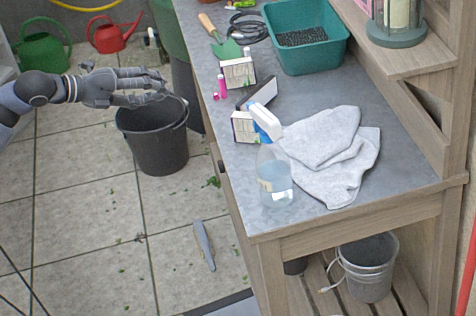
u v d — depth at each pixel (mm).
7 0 3278
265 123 1232
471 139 1413
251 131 1493
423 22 1291
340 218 1362
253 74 1686
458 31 1201
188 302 2209
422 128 1448
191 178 2694
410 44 1251
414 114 1475
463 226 1576
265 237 1311
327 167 1439
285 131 1512
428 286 1952
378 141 1508
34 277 2295
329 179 1399
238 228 2179
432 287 1710
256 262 2064
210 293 2238
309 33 1899
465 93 1296
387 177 1425
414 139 1514
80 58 3425
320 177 1397
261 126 1253
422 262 1952
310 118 1579
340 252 1865
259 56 1817
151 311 2181
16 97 1324
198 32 1922
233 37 1899
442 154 1372
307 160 1431
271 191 1321
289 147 1465
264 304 1939
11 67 2817
